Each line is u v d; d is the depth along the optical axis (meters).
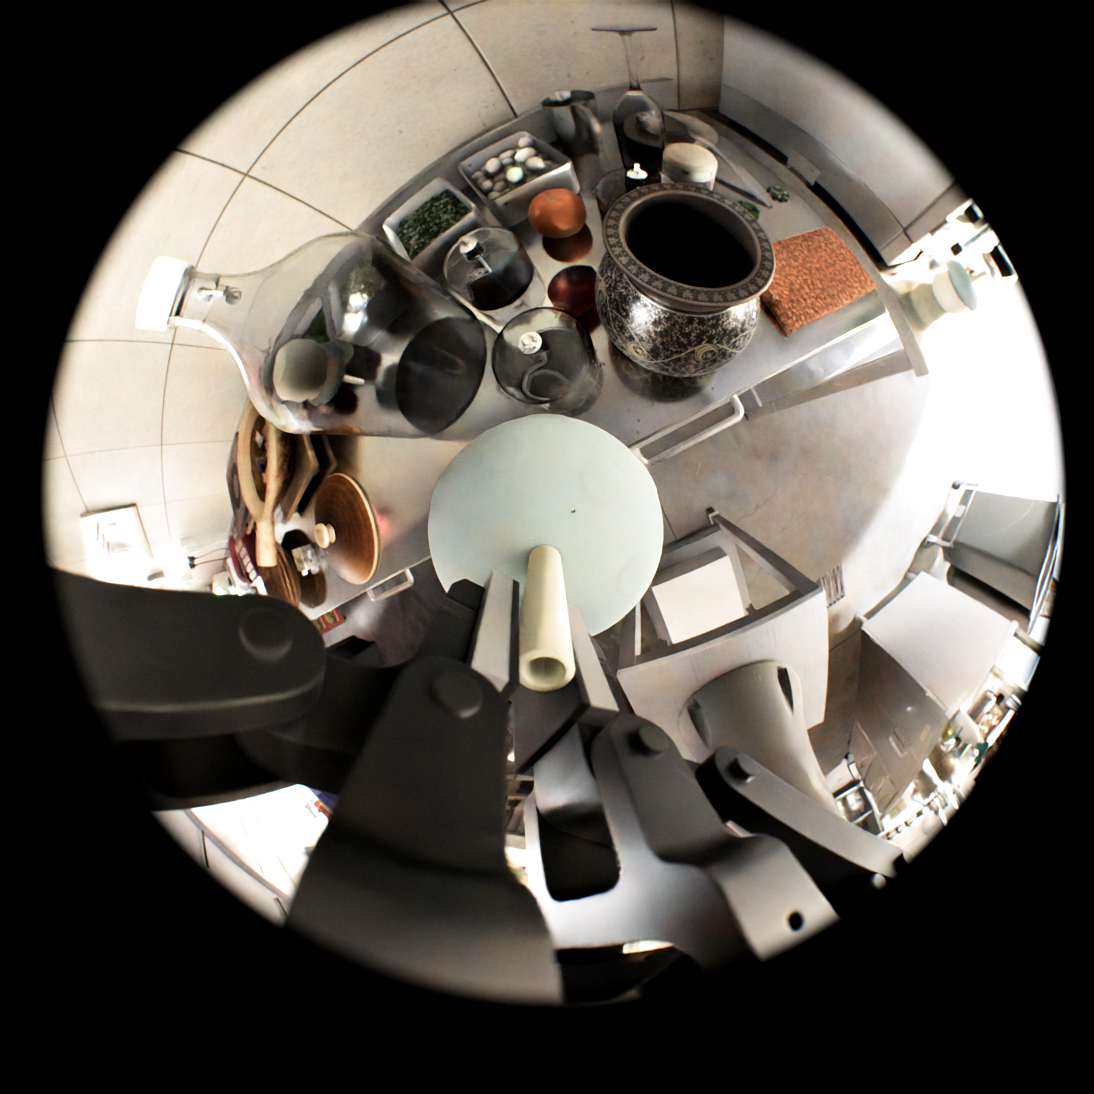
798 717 0.236
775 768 0.175
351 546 0.354
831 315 0.176
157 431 0.192
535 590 0.057
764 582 1.000
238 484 0.406
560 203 0.194
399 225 0.255
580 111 0.127
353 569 0.366
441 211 0.239
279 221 0.147
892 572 0.763
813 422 0.865
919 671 0.315
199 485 0.412
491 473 0.085
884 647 0.557
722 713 0.304
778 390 0.754
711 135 0.141
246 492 0.352
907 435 0.675
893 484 0.740
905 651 0.441
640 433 0.256
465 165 0.213
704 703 0.344
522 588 0.086
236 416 0.386
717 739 0.276
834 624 0.896
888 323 0.511
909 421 0.658
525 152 0.182
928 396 0.570
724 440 0.993
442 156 0.195
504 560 0.084
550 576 0.063
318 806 1.292
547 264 0.255
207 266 0.105
